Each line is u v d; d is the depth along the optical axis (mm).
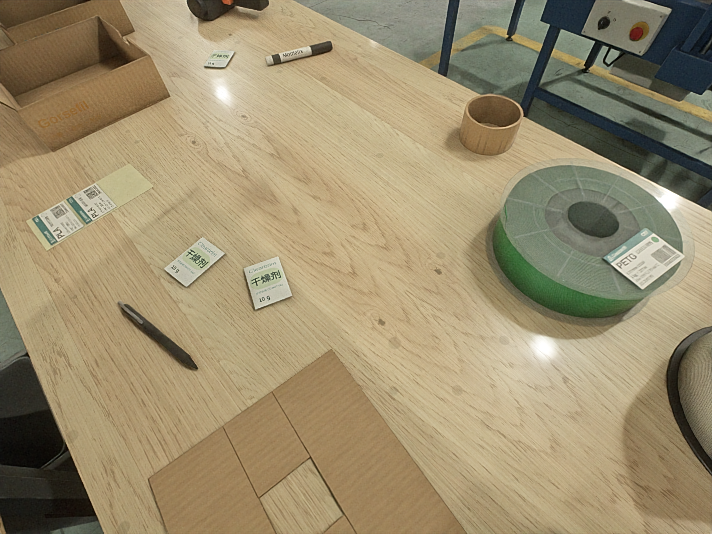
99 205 530
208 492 330
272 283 443
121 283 458
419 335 409
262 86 686
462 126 568
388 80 685
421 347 401
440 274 451
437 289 440
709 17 1129
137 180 557
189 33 807
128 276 463
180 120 637
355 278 452
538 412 361
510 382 378
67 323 430
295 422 360
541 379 379
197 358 402
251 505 324
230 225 504
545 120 1953
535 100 2051
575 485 327
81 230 507
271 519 320
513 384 377
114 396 382
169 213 519
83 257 482
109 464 348
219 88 687
